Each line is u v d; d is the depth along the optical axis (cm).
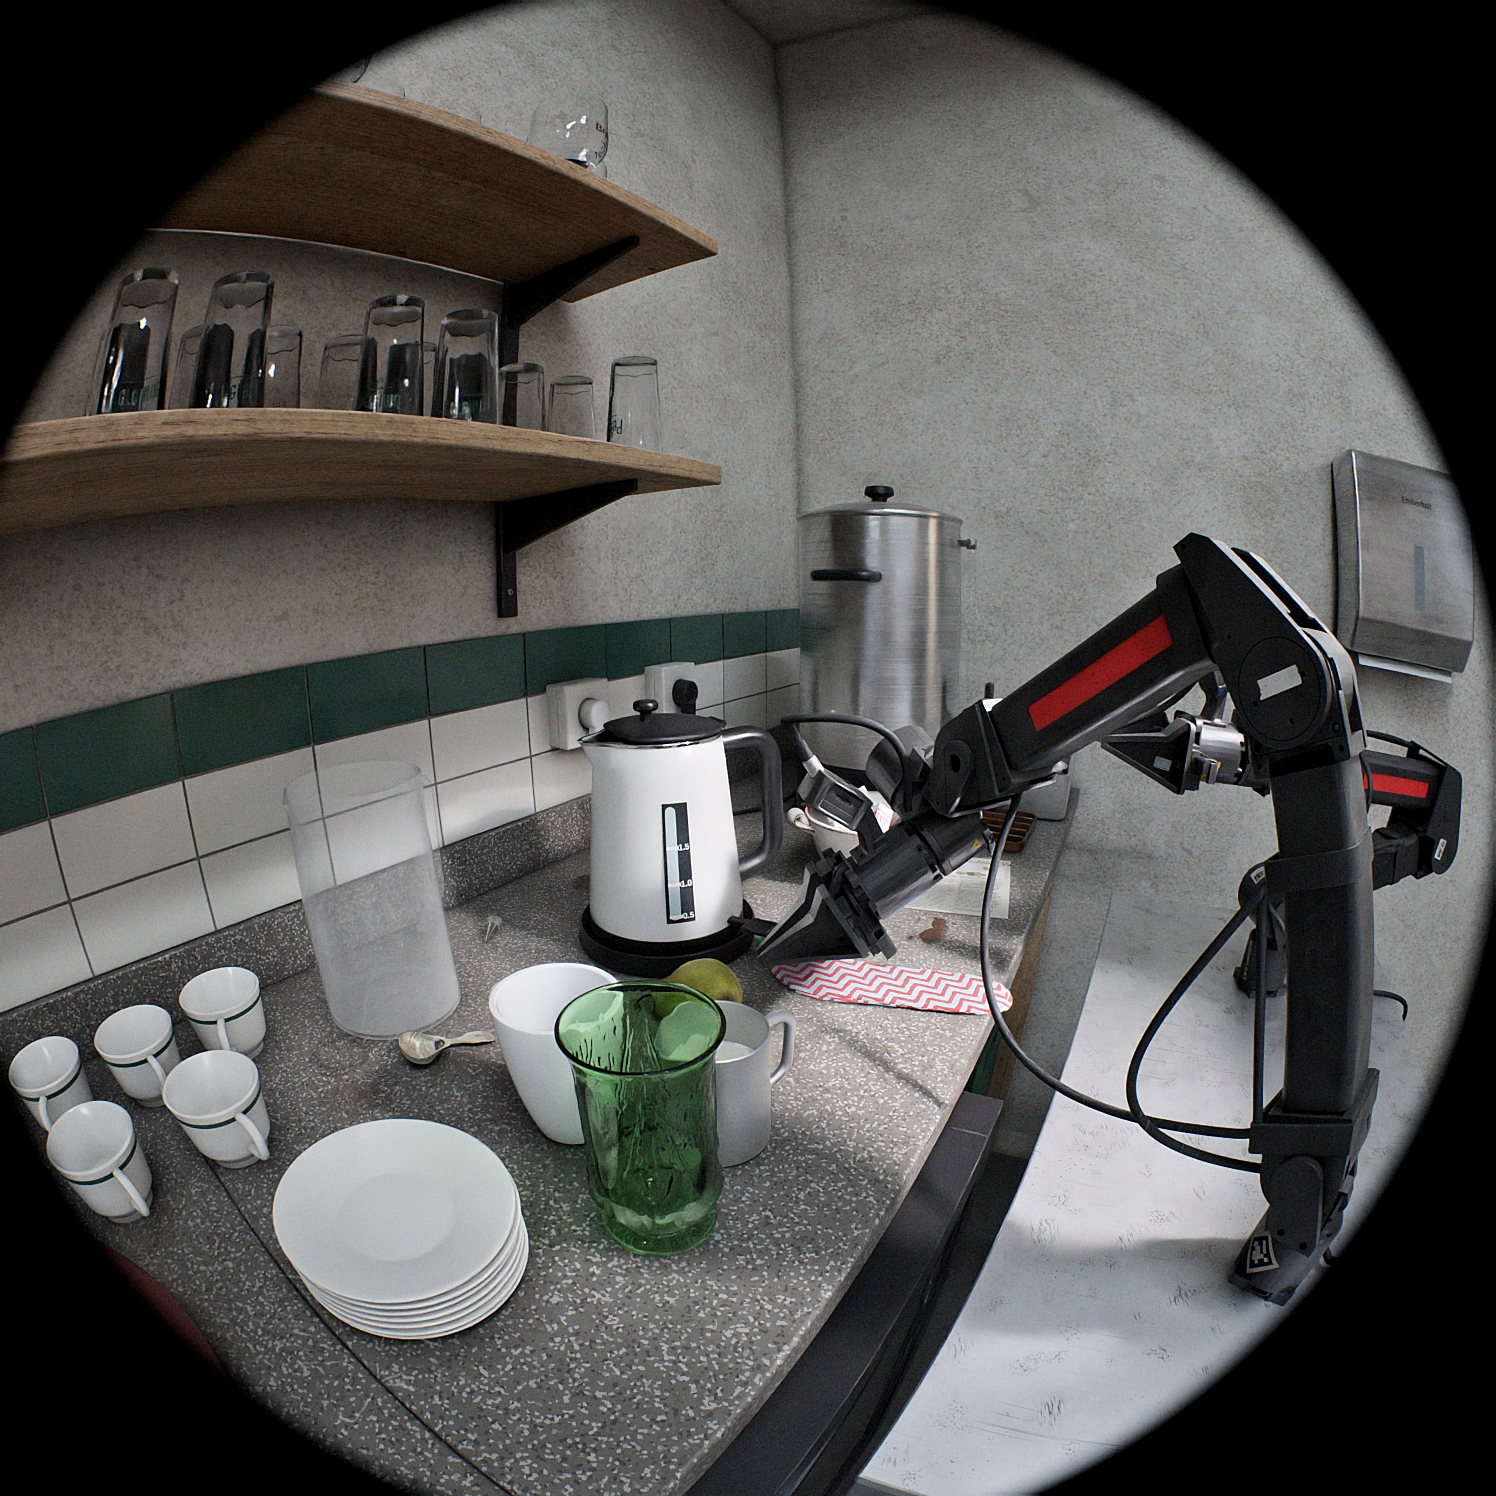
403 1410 19.9
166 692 47.6
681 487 75.0
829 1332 31.3
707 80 91.4
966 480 120.6
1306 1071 24.2
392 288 58.2
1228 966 62.2
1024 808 105.7
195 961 50.5
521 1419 21.0
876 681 93.7
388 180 40.0
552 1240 33.7
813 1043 53.9
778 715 142.1
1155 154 75.5
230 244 40.2
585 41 65.1
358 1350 22.9
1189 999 57.9
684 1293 30.3
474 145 38.0
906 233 111.3
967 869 87.2
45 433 19.5
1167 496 100.0
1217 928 70.9
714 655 120.3
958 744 47.4
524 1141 42.2
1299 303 71.4
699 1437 20.9
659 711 105.3
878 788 57.9
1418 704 77.1
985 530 121.1
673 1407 22.7
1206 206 74.6
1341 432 75.3
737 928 69.5
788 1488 22.3
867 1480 19.6
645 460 62.4
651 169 86.5
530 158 42.1
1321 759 25.9
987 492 119.0
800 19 94.1
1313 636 23.8
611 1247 33.5
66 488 26.5
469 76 53.2
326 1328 23.8
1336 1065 22.4
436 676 74.2
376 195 42.0
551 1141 42.5
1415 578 65.7
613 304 87.4
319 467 43.1
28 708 35.4
